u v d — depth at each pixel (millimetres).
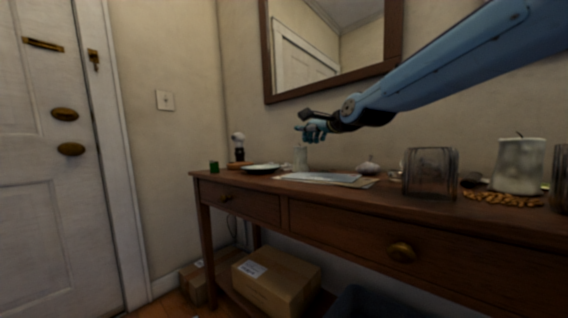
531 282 184
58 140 624
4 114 547
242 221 1039
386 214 252
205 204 718
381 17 495
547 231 164
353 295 596
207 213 726
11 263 569
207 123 1006
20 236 578
